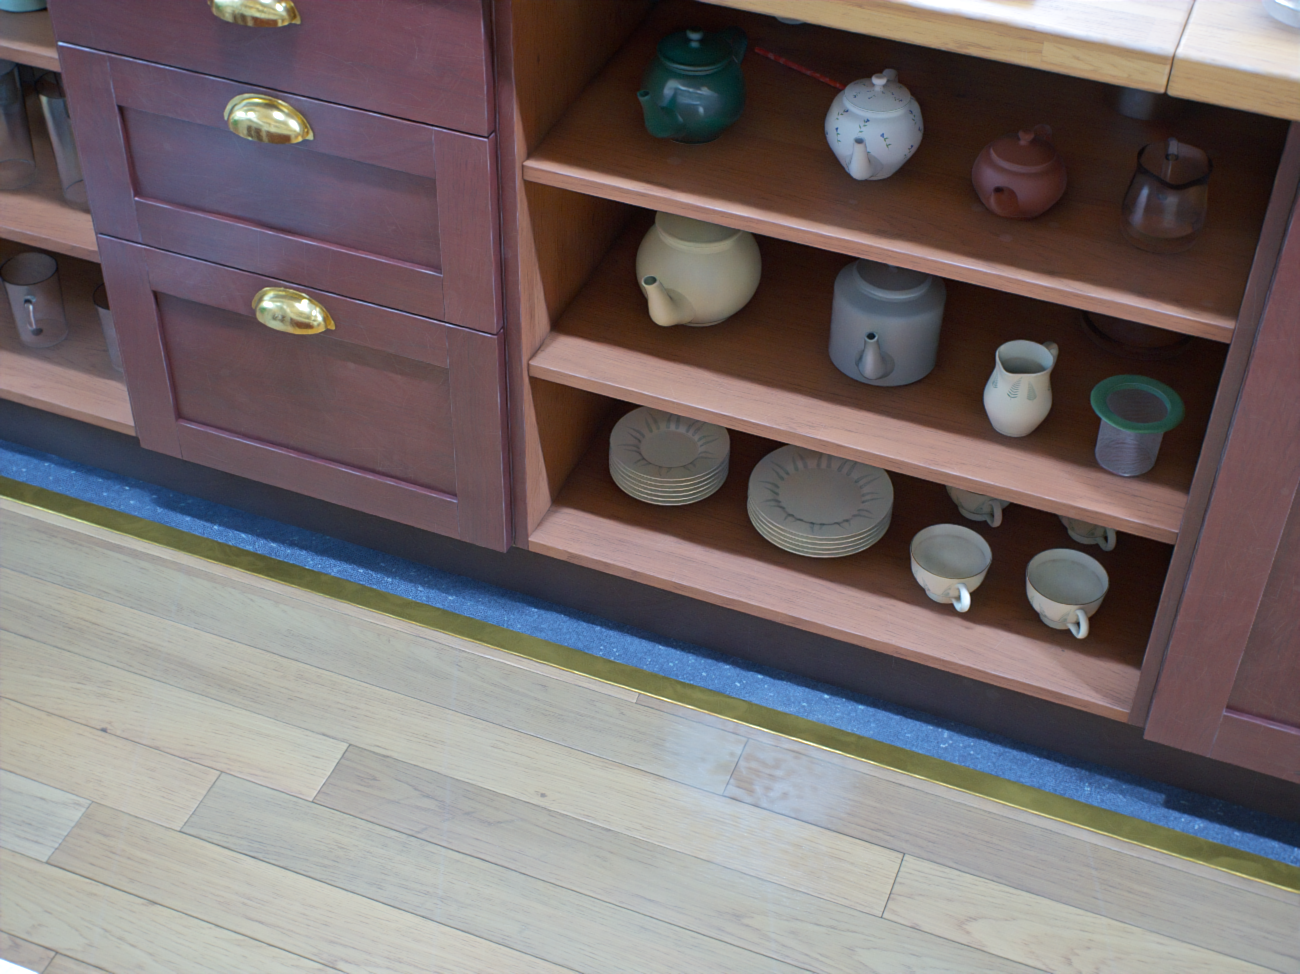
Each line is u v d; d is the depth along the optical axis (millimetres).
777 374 2057
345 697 2221
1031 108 1997
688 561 2201
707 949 1968
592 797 2116
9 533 2420
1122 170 1909
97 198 2111
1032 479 1934
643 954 1962
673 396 2026
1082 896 2025
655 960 1957
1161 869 2053
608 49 2051
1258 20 1561
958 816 2103
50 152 2370
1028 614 2145
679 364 2067
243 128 1931
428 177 1925
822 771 2148
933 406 2020
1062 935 1987
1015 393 1940
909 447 1969
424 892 2016
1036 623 2135
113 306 2213
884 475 2248
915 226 1827
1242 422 1734
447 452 2167
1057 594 2151
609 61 2057
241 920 1985
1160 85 1540
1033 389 1937
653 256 2072
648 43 2088
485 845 2063
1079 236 1819
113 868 2032
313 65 1880
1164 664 1951
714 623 2255
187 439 2314
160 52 1944
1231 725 1968
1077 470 1946
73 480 2497
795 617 2139
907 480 2313
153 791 2112
